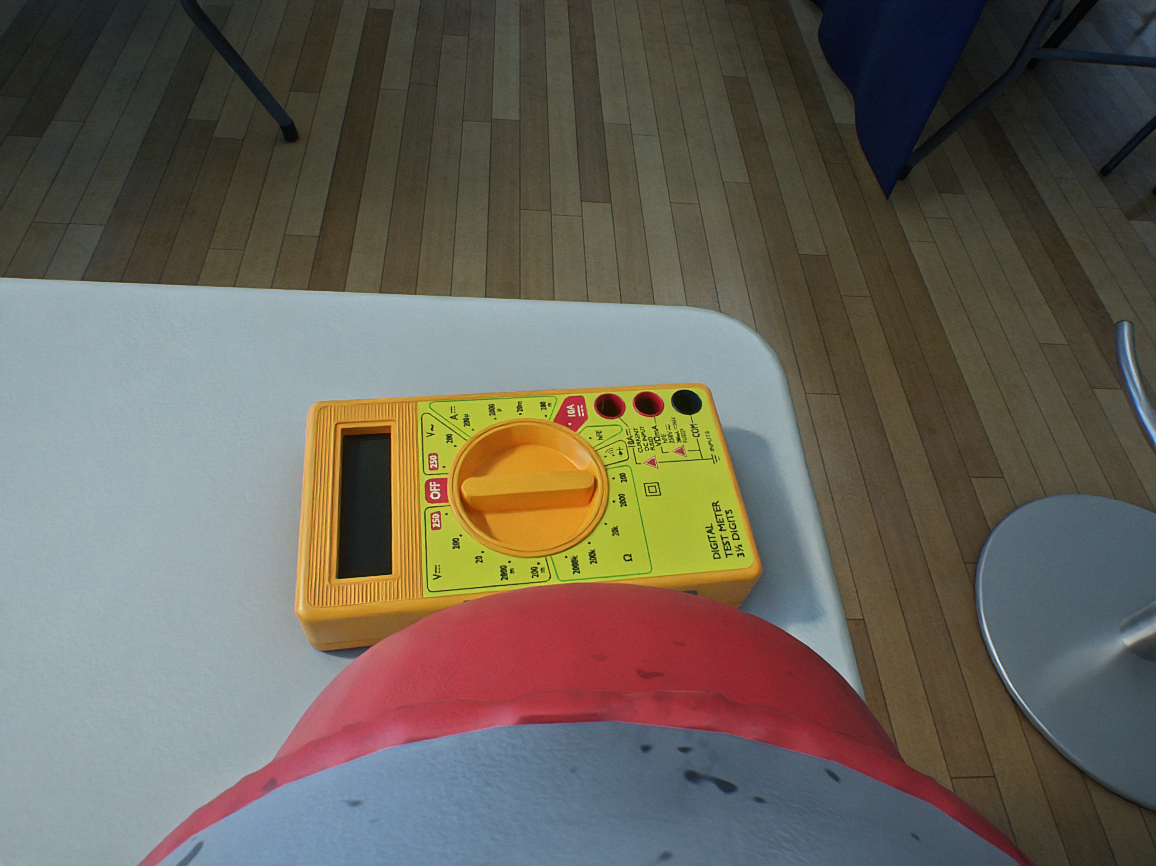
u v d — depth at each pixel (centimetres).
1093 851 91.4
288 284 127.9
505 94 164.7
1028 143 175.9
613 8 189.9
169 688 20.7
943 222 156.1
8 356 26.1
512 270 135.3
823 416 124.3
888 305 140.6
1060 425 128.7
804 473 27.0
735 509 22.9
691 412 24.8
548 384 27.9
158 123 147.3
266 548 23.2
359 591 20.3
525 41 177.3
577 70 172.9
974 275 147.9
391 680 8.1
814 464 118.8
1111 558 113.4
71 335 26.8
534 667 7.5
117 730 20.0
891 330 137.1
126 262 126.8
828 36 178.7
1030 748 97.6
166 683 20.8
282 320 28.2
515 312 29.7
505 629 8.4
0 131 141.3
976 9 124.1
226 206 136.6
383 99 159.1
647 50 180.7
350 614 20.0
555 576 21.1
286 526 23.7
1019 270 150.2
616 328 29.8
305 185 141.9
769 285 140.2
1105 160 175.4
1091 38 208.3
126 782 19.4
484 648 8.1
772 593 24.2
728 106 171.3
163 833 18.8
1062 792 94.9
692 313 30.7
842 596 106.7
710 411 24.9
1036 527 115.0
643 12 190.4
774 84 178.4
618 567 21.5
